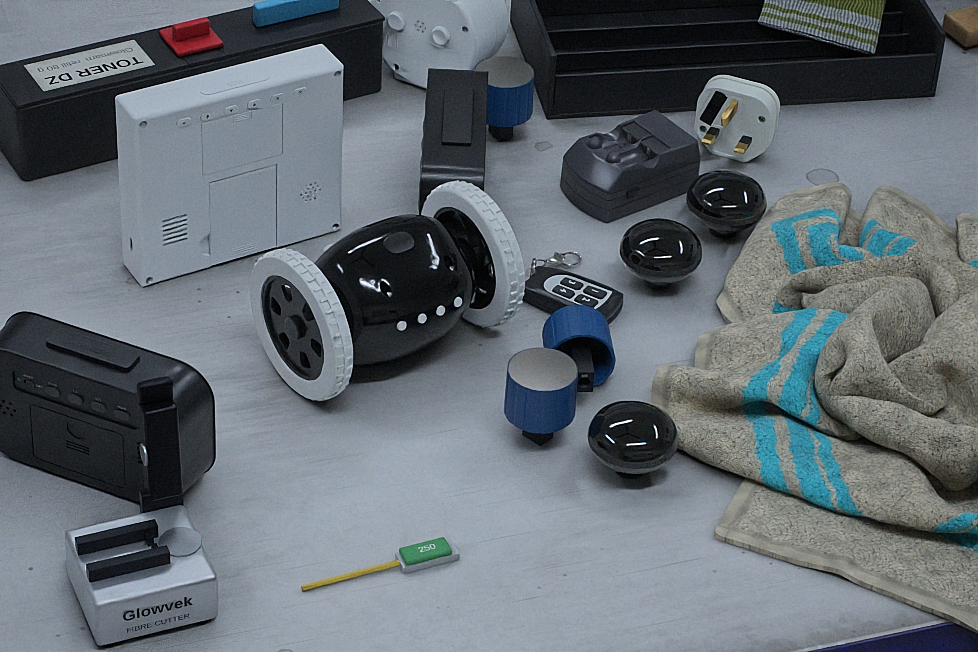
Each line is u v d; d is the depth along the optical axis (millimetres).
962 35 1773
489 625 1293
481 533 1349
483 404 1436
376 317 1400
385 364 1461
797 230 1531
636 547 1346
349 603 1301
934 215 1588
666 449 1367
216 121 1467
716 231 1576
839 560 1336
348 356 1386
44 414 1344
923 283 1478
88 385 1317
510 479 1385
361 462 1391
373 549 1335
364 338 1406
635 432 1364
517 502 1370
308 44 1643
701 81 1684
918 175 1648
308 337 1404
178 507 1304
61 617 1283
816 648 1291
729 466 1386
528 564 1331
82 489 1362
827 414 1414
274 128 1492
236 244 1527
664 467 1400
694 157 1604
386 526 1350
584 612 1304
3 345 1333
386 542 1340
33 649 1264
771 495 1379
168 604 1263
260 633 1280
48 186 1590
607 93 1676
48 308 1489
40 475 1369
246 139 1486
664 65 1735
